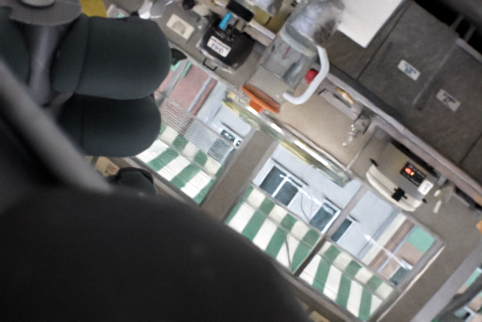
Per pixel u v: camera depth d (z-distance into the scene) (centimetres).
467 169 269.0
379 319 353.0
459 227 326.2
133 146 9.7
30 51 6.6
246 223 359.2
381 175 284.6
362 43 97.7
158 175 372.6
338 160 335.7
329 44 267.3
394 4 49.5
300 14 70.4
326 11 69.4
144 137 9.7
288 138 294.6
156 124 9.9
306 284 360.0
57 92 7.8
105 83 7.6
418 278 338.9
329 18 69.9
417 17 254.2
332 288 354.8
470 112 265.0
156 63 7.9
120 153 9.7
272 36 244.8
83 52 7.2
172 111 356.6
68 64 7.1
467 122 266.4
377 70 264.4
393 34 258.8
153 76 8.0
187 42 309.7
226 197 357.3
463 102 264.9
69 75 7.3
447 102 266.9
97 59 7.3
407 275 349.0
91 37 7.2
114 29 7.4
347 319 355.1
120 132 9.3
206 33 294.4
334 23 71.1
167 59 8.1
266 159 351.4
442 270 334.2
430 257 339.6
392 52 260.8
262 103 88.5
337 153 335.0
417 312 343.7
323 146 336.1
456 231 327.1
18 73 6.4
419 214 330.6
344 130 331.1
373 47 262.5
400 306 345.5
